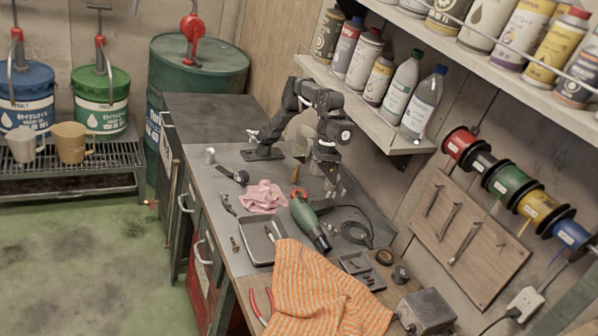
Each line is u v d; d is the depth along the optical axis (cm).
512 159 102.8
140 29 239.9
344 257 130.8
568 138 90.9
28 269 190.6
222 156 160.9
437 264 126.2
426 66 125.9
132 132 251.3
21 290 181.5
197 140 173.3
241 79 231.5
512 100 102.0
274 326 103.3
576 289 54.7
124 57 245.6
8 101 202.5
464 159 100.7
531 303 97.6
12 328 167.4
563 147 92.0
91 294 188.7
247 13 247.2
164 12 240.1
